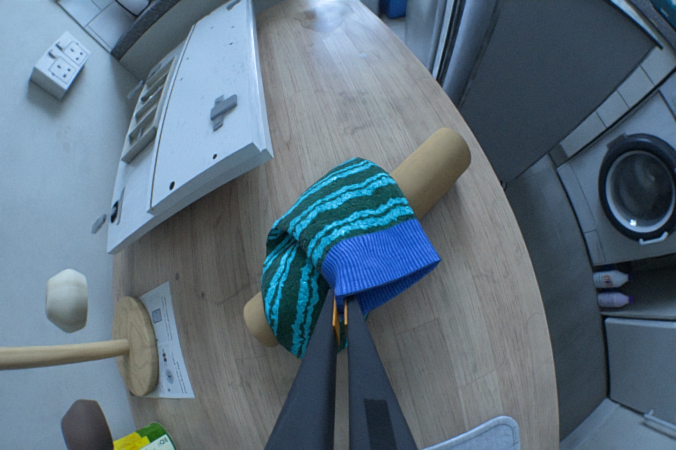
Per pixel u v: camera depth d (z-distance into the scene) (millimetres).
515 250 144
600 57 150
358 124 209
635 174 362
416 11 723
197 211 227
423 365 140
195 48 240
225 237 208
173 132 180
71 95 185
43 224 135
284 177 210
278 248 159
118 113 323
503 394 114
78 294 85
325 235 121
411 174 139
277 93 248
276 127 231
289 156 216
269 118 238
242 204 213
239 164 164
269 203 206
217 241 209
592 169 508
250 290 187
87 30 184
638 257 291
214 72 193
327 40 263
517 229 148
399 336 151
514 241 147
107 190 284
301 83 244
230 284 193
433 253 110
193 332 188
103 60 257
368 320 160
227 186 225
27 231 104
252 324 135
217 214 218
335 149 206
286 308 125
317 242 122
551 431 82
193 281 204
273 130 231
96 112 256
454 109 191
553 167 778
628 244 346
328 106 223
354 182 143
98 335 191
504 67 342
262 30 319
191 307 196
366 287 97
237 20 231
